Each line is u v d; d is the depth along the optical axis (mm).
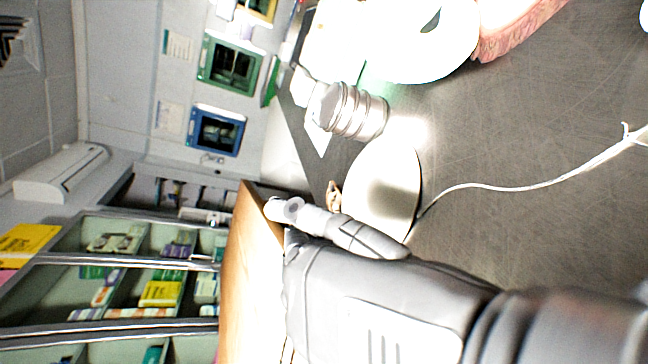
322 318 100
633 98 157
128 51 3001
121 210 2572
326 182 544
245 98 3564
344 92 362
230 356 630
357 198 339
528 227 188
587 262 158
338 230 118
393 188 305
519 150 205
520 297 67
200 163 3647
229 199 3943
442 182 268
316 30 560
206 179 3680
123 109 3267
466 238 230
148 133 3467
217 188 4119
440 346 71
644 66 157
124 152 3422
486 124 236
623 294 145
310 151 685
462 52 265
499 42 236
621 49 167
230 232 1274
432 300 78
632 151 152
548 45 204
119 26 2881
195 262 1883
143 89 3214
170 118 3442
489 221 215
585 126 172
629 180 151
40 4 2366
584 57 182
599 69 173
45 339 1261
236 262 872
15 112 2334
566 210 171
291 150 1623
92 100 3147
